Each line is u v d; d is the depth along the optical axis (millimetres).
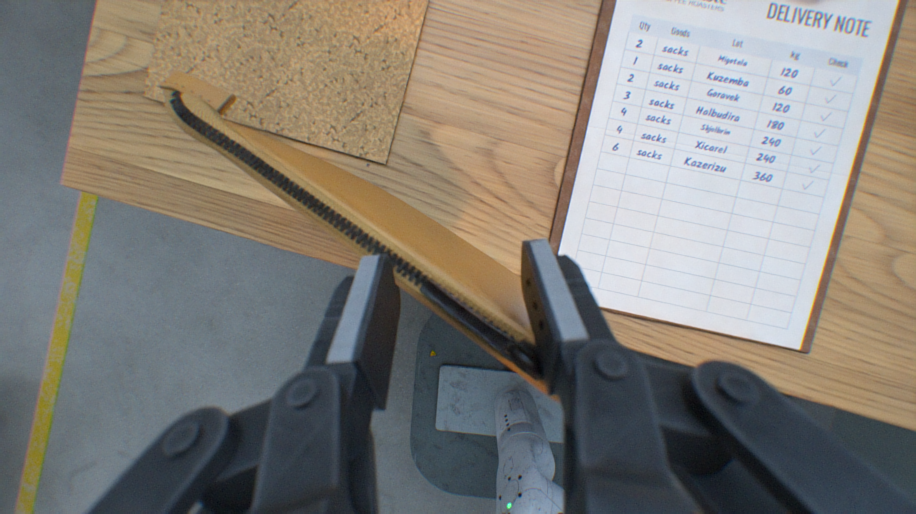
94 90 277
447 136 268
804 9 248
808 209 256
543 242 89
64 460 1103
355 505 61
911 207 258
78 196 1050
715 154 256
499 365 726
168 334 1065
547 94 264
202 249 1045
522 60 263
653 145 258
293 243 278
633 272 264
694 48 253
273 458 50
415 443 743
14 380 1093
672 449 58
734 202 258
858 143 252
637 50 254
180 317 1060
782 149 254
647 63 255
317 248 277
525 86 264
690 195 259
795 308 261
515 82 264
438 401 725
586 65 261
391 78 265
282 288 1042
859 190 259
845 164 253
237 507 60
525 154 267
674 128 257
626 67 255
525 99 264
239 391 1066
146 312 1063
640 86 256
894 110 255
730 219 259
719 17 251
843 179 254
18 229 1064
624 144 259
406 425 1052
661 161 258
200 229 1041
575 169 262
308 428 54
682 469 61
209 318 1057
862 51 248
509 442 535
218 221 279
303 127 270
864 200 259
